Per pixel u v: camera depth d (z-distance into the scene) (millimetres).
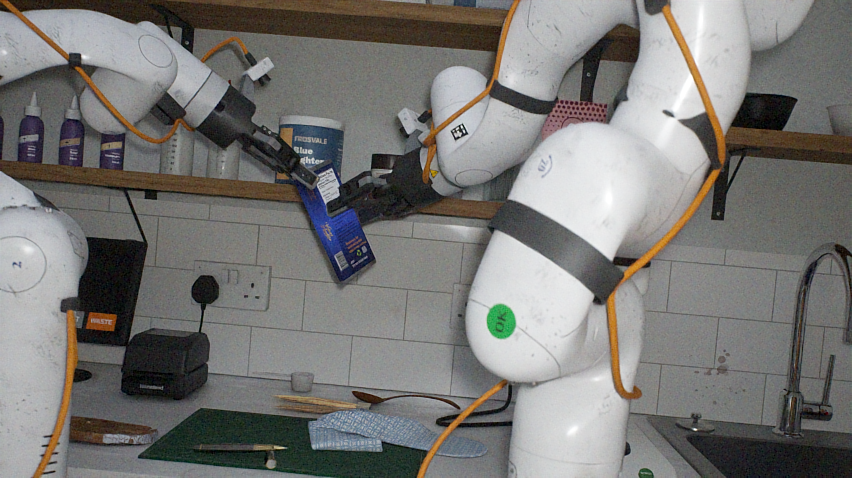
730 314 1489
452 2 1496
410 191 1014
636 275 1064
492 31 1335
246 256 1521
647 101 577
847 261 1252
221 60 1517
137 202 1526
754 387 1492
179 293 1529
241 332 1527
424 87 1504
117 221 1529
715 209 1485
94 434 1045
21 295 666
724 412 1496
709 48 552
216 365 1531
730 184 1435
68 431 729
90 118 930
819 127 1477
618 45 1358
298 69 1512
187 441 1089
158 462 1006
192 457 1025
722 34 549
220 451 1037
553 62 776
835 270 1478
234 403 1326
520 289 552
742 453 1381
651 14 563
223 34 1515
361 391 1492
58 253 678
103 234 1531
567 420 616
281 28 1452
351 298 1516
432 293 1510
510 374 566
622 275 534
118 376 1446
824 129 1477
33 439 685
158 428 1150
